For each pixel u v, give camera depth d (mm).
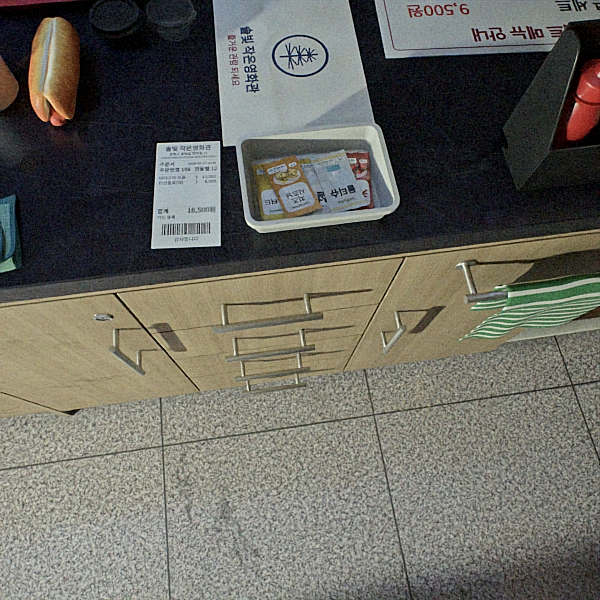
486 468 1324
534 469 1326
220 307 730
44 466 1302
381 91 642
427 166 599
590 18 699
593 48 498
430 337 1105
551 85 501
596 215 578
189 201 572
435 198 582
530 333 1366
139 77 642
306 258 567
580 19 698
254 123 617
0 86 594
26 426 1339
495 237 591
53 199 570
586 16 700
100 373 980
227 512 1270
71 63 591
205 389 1279
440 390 1401
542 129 524
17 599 1187
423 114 629
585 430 1368
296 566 1227
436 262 690
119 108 622
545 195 587
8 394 1035
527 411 1384
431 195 583
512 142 585
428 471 1318
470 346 1263
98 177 583
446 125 623
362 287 740
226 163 594
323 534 1255
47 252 545
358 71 653
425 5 702
